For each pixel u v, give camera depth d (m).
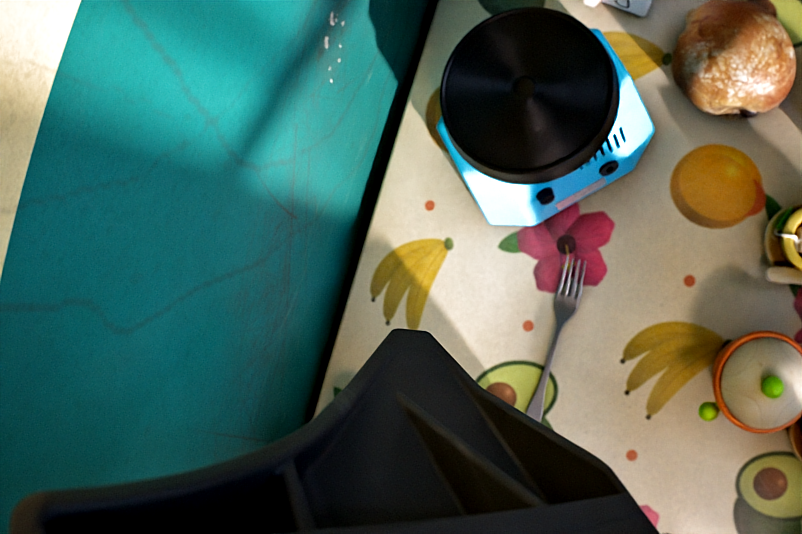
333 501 0.100
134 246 0.341
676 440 0.480
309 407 0.631
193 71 0.340
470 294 0.546
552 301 0.521
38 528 0.056
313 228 0.527
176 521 0.073
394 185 0.576
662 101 0.498
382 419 0.125
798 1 0.460
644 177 0.501
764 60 0.419
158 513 0.070
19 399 0.291
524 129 0.411
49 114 0.262
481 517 0.086
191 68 0.338
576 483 0.115
